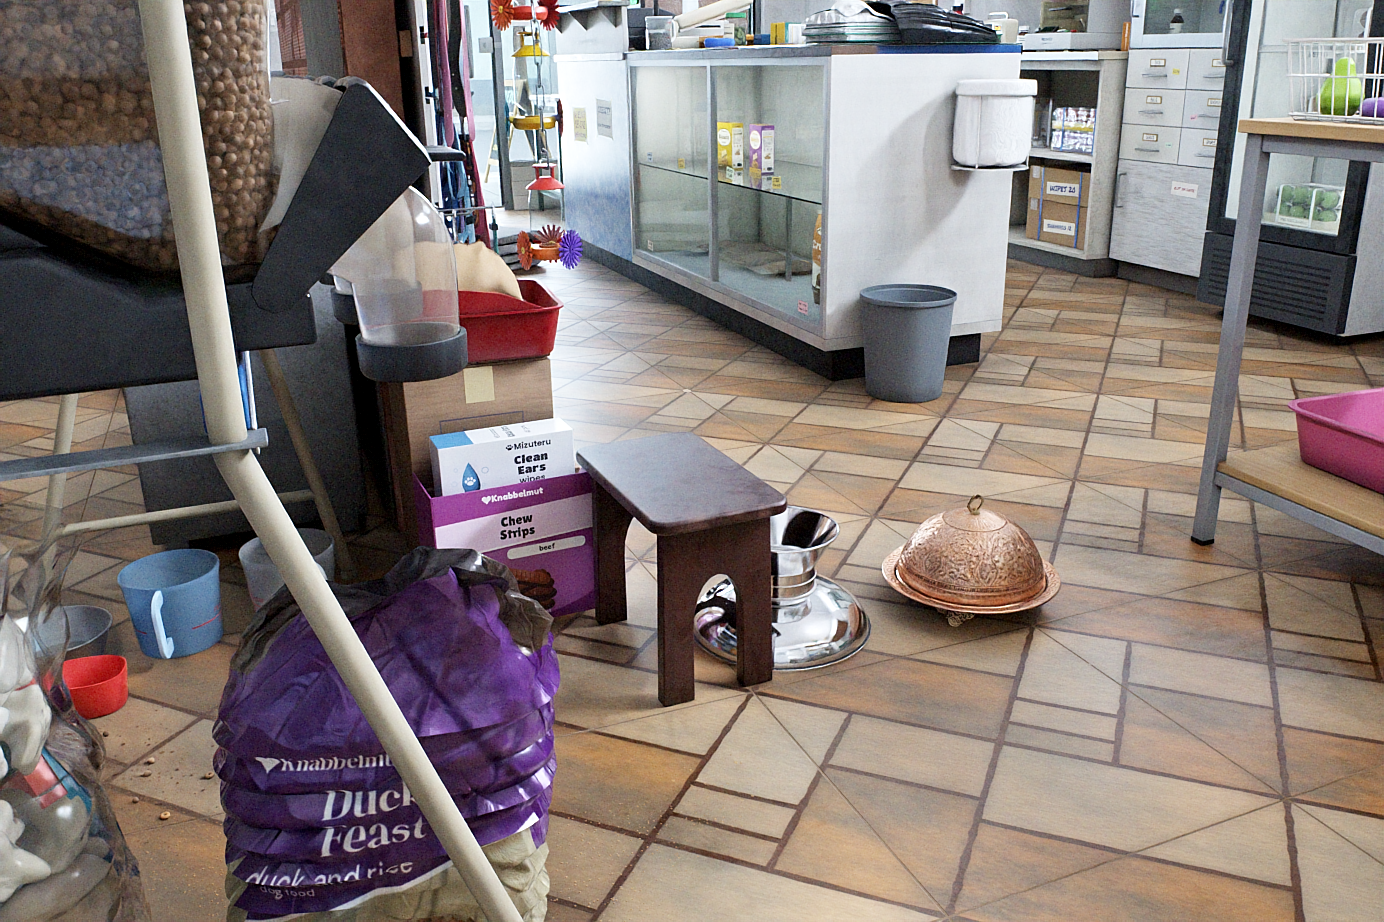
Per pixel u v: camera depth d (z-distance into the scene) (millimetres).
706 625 1780
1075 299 4251
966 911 1218
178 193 687
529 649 988
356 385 2644
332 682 929
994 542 1813
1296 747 1489
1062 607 1887
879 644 1782
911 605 1906
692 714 1601
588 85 4809
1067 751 1496
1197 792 1404
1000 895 1240
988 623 1840
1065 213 4798
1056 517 2254
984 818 1368
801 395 3099
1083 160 4542
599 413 2975
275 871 980
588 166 4974
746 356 3514
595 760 1499
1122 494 2365
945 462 2571
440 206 2013
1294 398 2998
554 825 1371
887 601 1922
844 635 1742
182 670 1738
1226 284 3825
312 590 795
